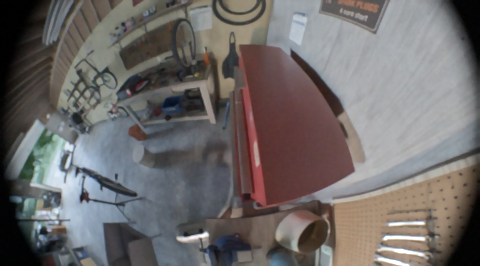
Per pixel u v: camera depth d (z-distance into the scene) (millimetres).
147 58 1088
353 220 182
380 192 111
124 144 1527
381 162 152
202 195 1284
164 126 1834
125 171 1228
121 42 581
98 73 506
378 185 139
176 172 1417
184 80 1130
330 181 207
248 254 282
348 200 260
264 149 255
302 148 258
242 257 270
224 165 1535
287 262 205
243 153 434
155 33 806
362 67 204
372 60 140
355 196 228
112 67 810
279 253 302
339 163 231
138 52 916
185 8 669
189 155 1579
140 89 1057
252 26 1070
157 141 1658
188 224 848
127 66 998
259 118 302
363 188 212
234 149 727
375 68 141
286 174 224
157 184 1264
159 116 1737
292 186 209
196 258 687
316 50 460
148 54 1017
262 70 444
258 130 282
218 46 1297
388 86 106
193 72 1133
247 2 744
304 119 308
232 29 1094
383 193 97
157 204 1086
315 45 450
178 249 721
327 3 176
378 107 172
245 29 1107
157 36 862
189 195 1261
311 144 264
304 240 375
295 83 408
